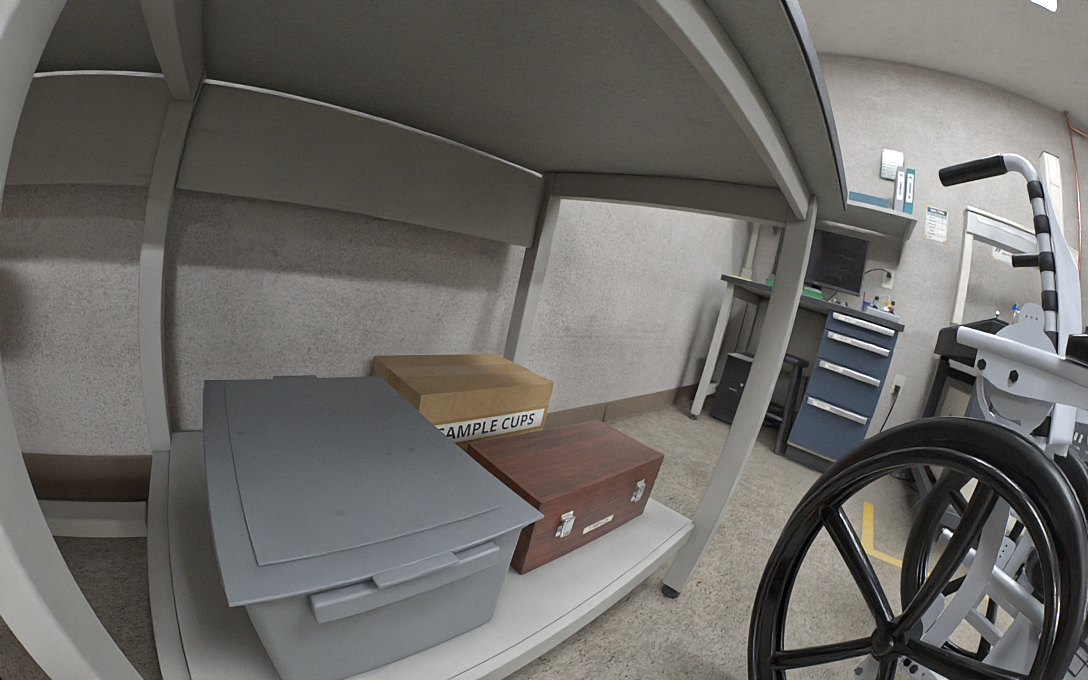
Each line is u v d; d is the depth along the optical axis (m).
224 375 0.616
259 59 0.369
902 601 0.534
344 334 0.791
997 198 1.134
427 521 0.308
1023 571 0.161
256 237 0.602
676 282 1.752
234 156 0.468
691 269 1.829
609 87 0.408
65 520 0.203
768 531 0.986
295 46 0.346
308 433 0.383
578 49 0.332
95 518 0.250
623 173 0.800
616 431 0.733
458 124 0.667
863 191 1.781
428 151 0.717
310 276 0.703
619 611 0.645
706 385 1.887
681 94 0.376
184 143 0.394
